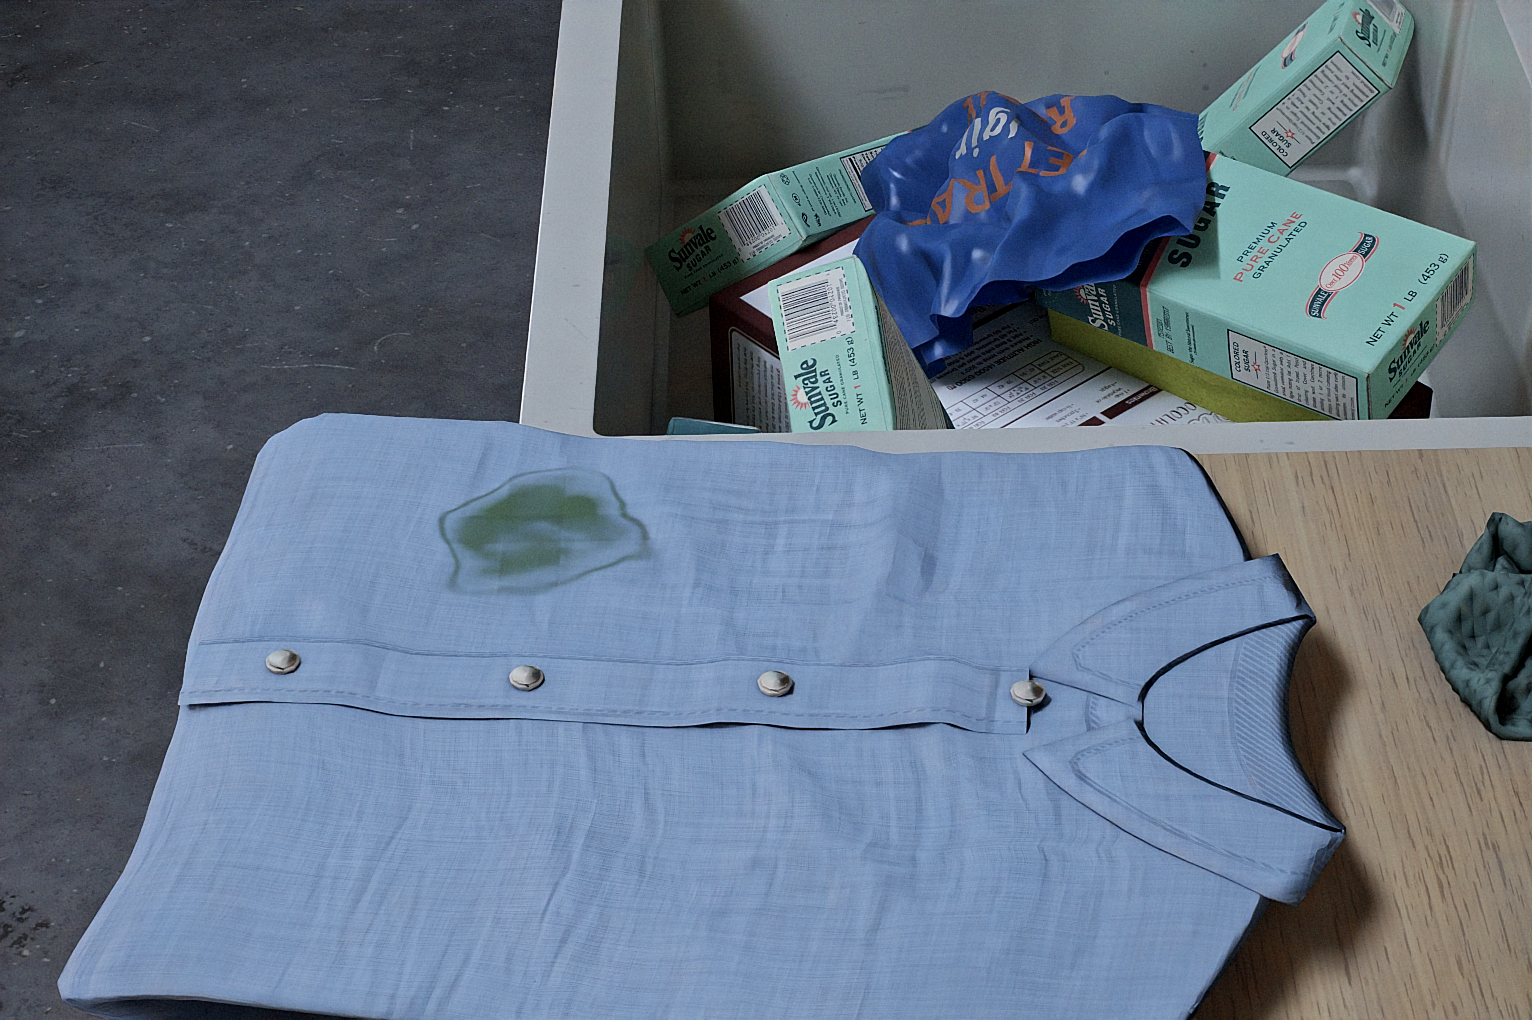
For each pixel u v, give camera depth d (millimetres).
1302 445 1109
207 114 3067
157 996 865
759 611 987
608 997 856
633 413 1369
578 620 986
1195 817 897
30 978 2119
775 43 1636
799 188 1460
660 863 894
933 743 925
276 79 3120
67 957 2134
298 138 3024
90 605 2446
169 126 3050
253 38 3191
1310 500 1067
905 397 1164
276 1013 880
